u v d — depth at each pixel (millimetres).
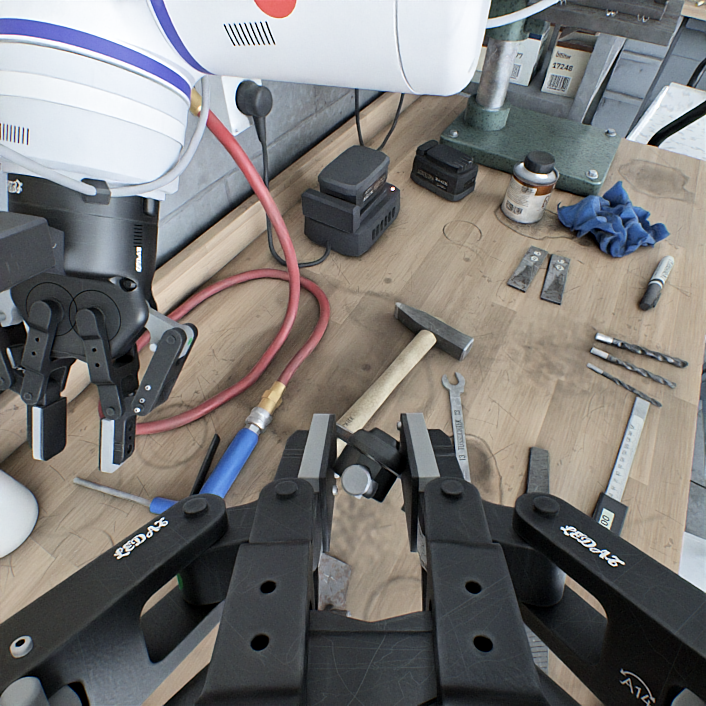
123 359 280
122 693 73
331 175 649
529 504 91
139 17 194
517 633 58
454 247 727
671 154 933
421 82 194
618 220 709
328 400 543
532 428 525
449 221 770
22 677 58
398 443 118
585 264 708
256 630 59
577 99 1003
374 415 532
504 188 837
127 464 488
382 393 528
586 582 75
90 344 250
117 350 259
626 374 576
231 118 557
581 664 79
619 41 1304
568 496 475
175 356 254
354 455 113
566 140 888
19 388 270
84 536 440
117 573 75
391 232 748
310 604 74
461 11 160
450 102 1063
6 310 262
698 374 578
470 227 761
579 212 732
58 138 200
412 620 68
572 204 810
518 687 51
